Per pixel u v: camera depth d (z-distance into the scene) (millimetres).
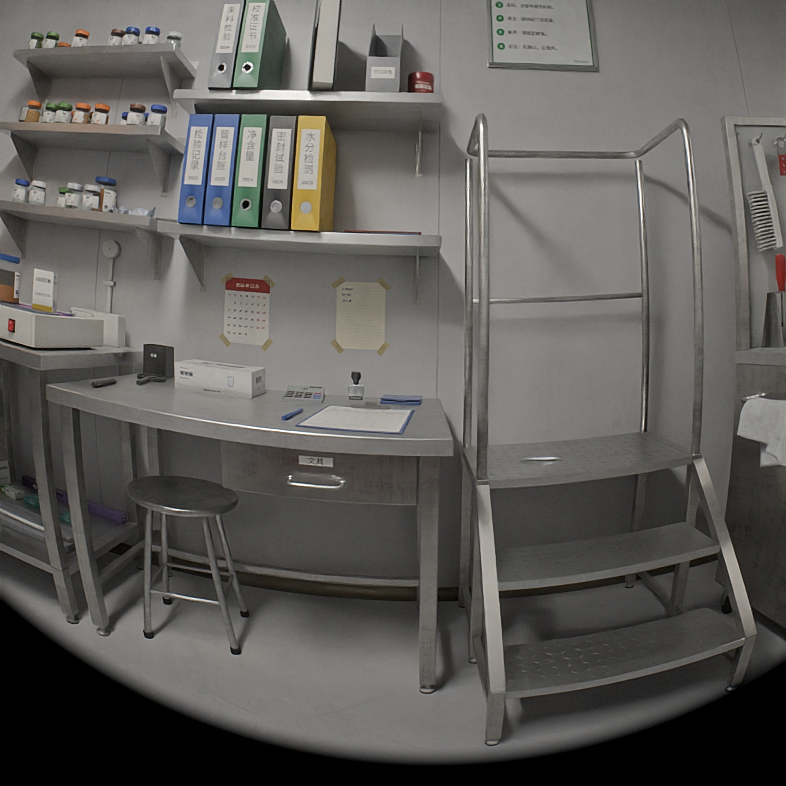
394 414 1281
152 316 1674
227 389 1377
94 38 1984
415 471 1032
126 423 1451
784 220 1429
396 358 1677
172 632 931
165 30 2002
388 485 1019
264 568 1223
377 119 1794
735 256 1397
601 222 1835
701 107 1979
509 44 2019
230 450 1024
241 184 1532
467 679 882
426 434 1069
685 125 1464
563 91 1976
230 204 1519
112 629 841
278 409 1257
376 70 1688
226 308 1699
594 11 2085
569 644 820
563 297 1669
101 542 1106
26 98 1894
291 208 1554
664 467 1165
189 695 654
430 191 1850
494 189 1859
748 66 2045
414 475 1029
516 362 1684
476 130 1559
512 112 1945
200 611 1098
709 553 912
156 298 1694
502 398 1645
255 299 1714
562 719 663
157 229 1504
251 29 1686
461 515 1432
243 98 1639
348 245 1548
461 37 2027
